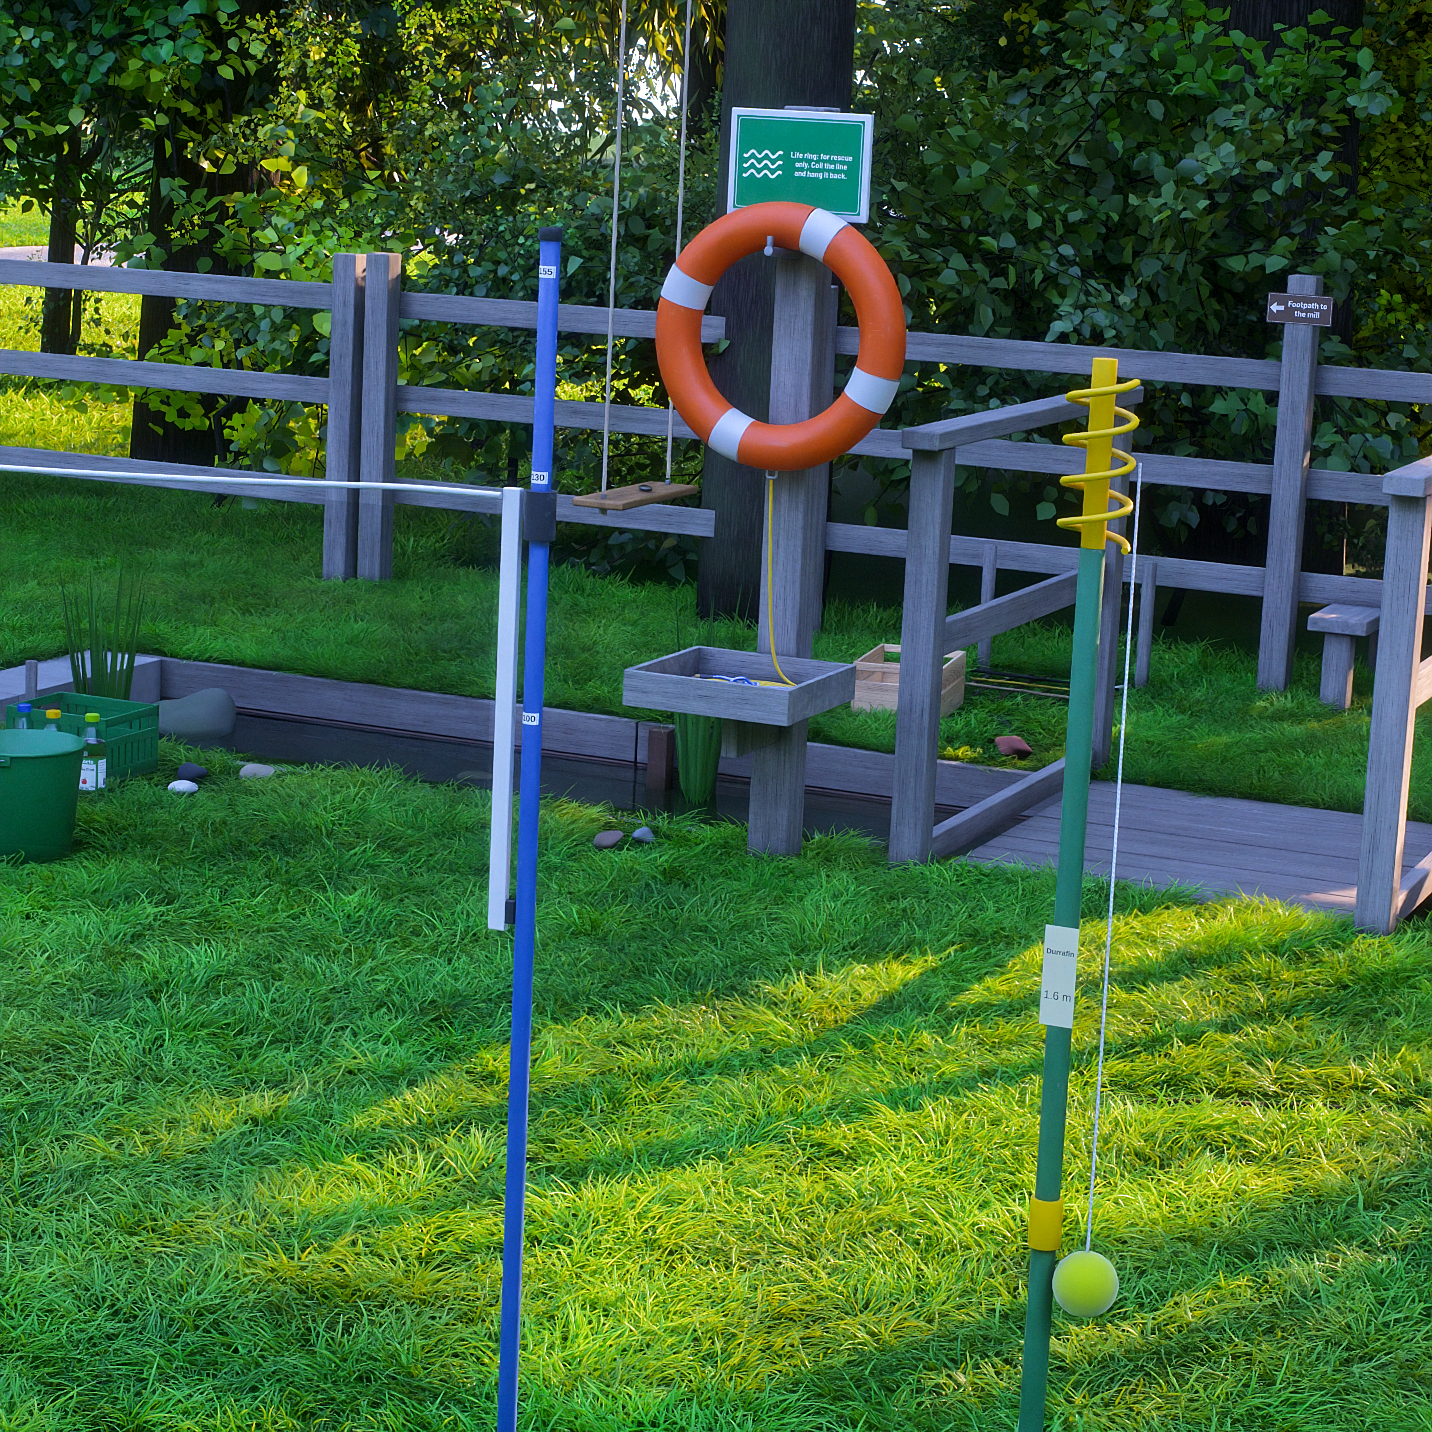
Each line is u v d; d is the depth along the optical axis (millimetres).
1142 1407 4615
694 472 15181
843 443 7402
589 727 9474
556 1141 5625
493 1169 5461
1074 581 8632
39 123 13168
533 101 15433
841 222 7348
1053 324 10540
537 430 4045
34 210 35354
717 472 10980
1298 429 10075
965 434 7626
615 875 7453
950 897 7407
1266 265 10427
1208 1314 4989
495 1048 6180
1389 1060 6356
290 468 13898
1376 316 13805
